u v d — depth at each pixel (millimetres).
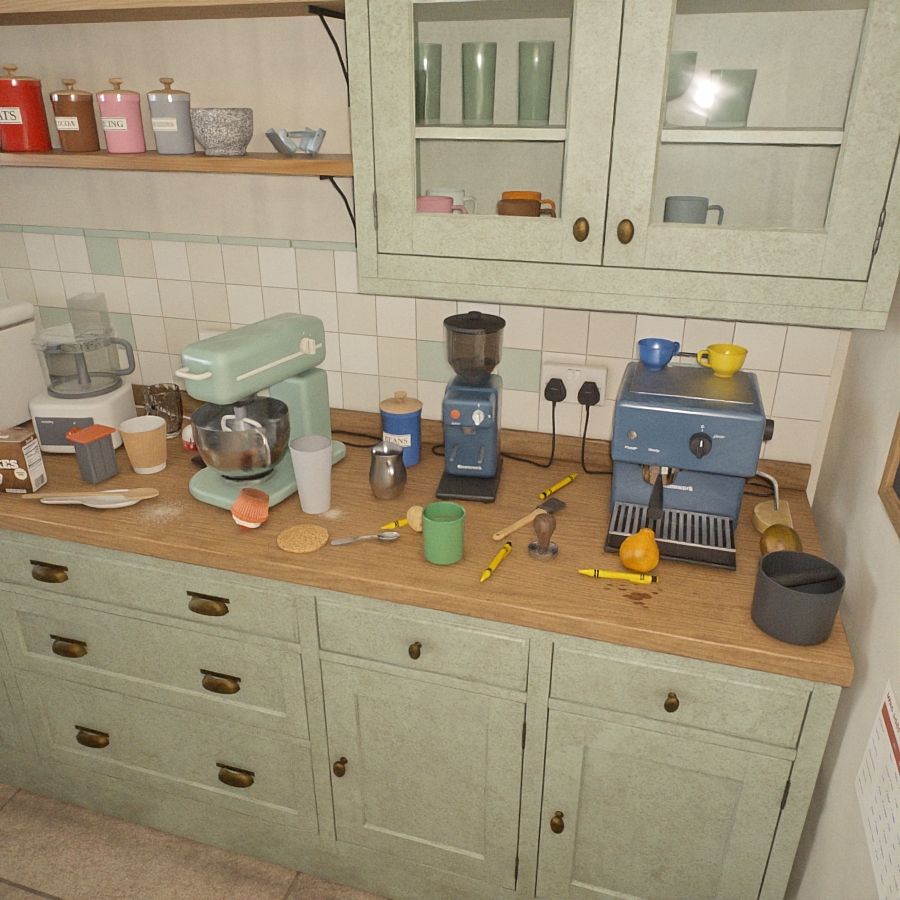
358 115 1311
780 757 1277
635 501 1505
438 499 1622
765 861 1376
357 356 1865
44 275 2046
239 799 1765
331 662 1499
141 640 1652
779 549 1345
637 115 1185
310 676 1531
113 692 1743
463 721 1468
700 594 1308
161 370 2059
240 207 1808
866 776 1088
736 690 1249
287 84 1658
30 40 1796
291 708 1586
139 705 1734
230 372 1458
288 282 1840
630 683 1306
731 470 1295
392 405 1722
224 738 1691
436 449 1858
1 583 1703
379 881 1740
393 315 1793
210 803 1805
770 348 1573
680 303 1281
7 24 1763
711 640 1195
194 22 1663
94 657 1724
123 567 1564
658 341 1478
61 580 1617
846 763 1201
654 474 1373
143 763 1833
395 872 1710
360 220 1386
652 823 1430
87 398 1798
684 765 1343
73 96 1664
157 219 1886
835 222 1164
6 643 1788
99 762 1872
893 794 976
